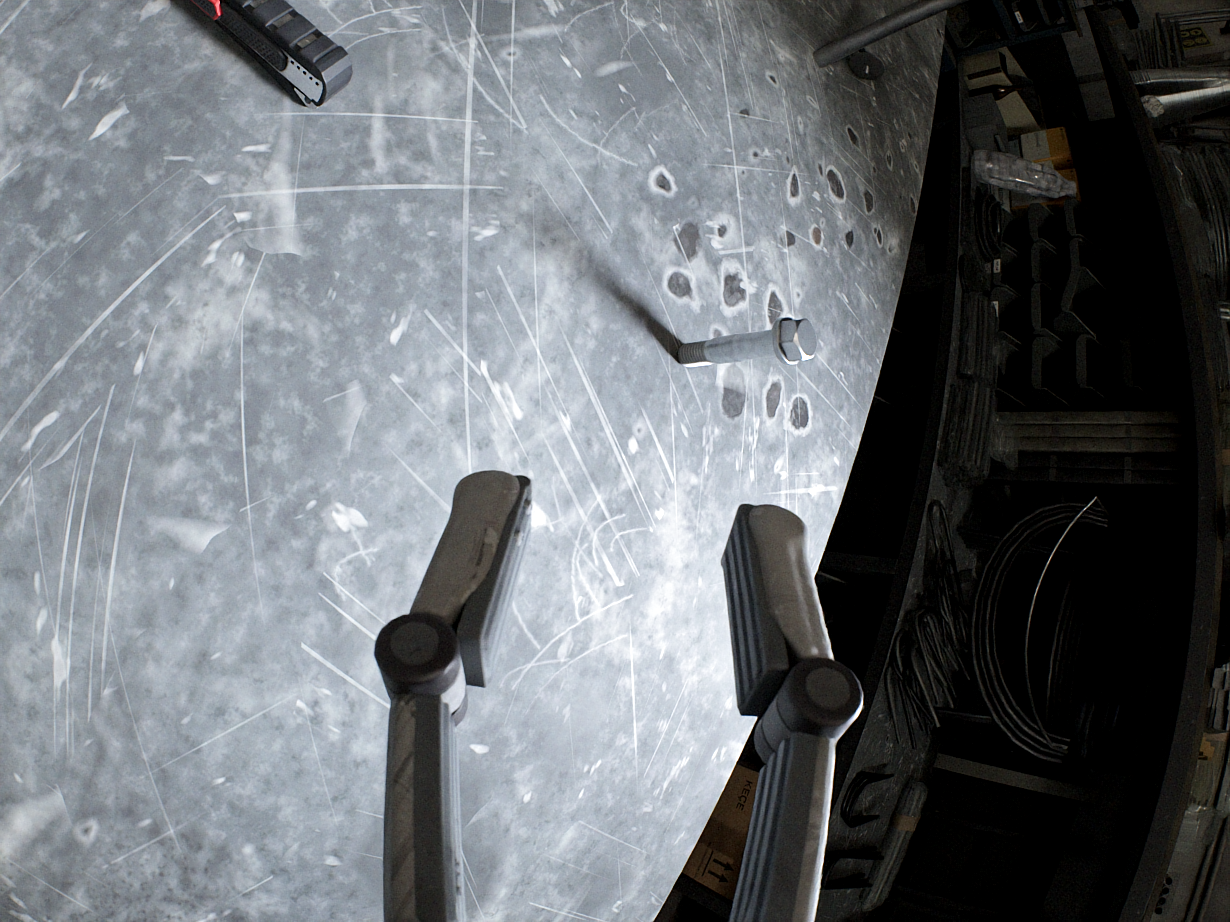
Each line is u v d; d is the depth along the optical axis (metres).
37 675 0.116
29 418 0.117
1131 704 1.175
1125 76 1.354
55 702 0.119
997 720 1.126
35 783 0.110
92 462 0.132
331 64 0.147
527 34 0.223
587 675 0.259
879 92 0.477
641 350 0.274
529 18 0.223
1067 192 1.686
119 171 0.127
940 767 1.659
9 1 0.084
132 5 0.114
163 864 0.136
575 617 0.254
